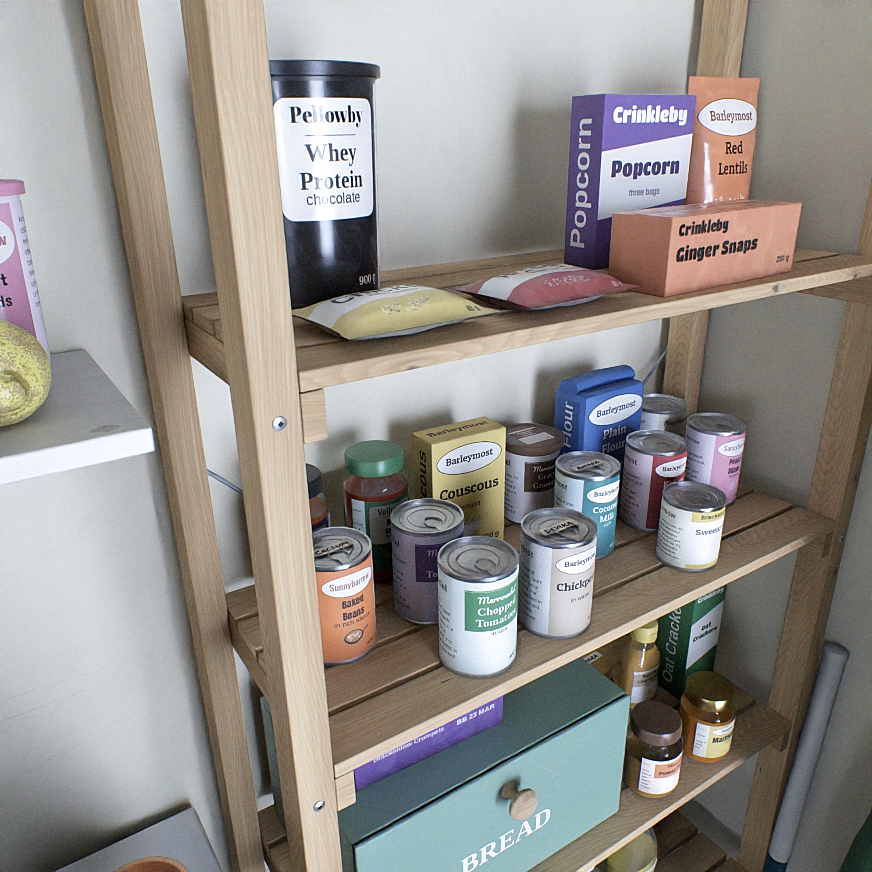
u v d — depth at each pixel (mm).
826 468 952
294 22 705
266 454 476
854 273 796
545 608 733
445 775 765
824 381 991
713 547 845
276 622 525
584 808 890
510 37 836
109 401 547
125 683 824
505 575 658
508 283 609
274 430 474
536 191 922
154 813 900
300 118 575
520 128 881
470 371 954
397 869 730
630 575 848
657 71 969
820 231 951
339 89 579
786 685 1079
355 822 714
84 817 849
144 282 645
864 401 894
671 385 1134
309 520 510
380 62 763
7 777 783
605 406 958
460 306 559
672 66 980
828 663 1044
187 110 678
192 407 704
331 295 634
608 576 847
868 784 1071
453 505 780
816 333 985
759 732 1066
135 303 685
